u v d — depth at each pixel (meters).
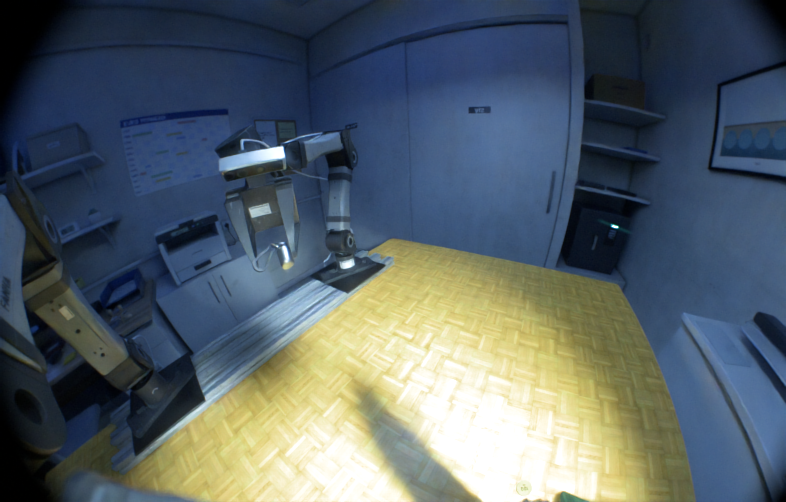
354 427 0.267
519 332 0.444
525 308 0.520
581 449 0.189
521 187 1.281
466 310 0.531
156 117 0.626
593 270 1.331
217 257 1.031
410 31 1.024
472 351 0.409
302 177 1.954
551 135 1.031
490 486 0.176
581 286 0.588
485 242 1.591
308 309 0.537
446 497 0.170
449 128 1.327
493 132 1.203
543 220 1.297
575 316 0.466
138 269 0.733
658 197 0.823
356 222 2.129
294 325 0.449
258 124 1.346
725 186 0.302
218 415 0.235
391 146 1.569
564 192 1.117
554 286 0.602
